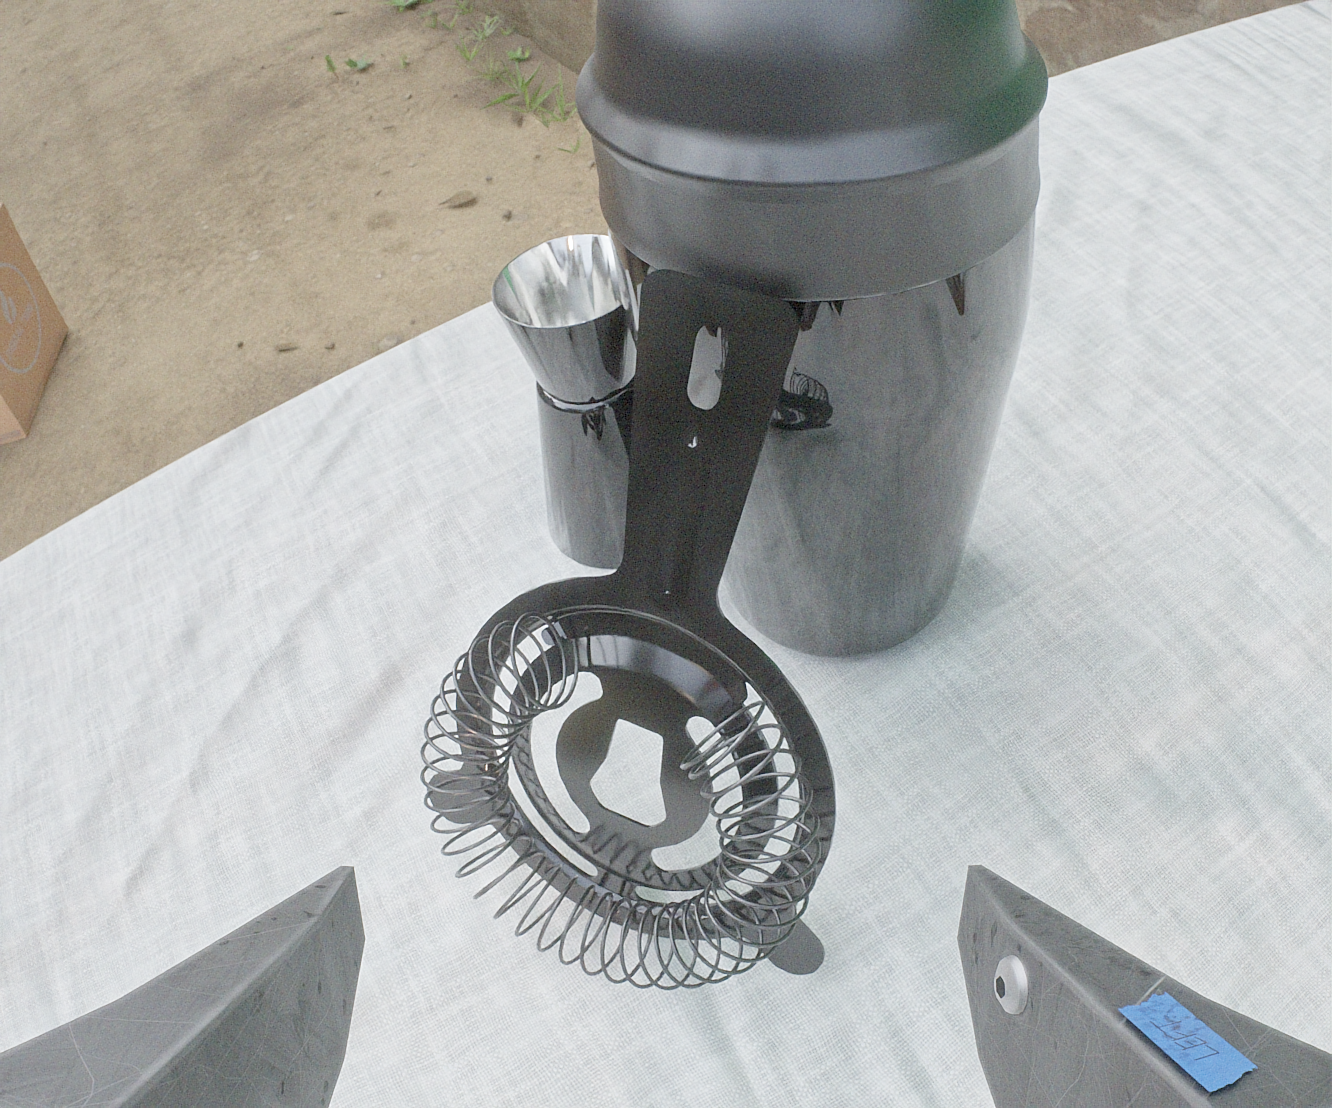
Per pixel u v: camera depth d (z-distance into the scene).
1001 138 0.179
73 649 0.344
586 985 0.255
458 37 2.399
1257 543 0.307
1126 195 0.422
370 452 0.381
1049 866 0.257
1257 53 0.500
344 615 0.337
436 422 0.386
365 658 0.325
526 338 0.277
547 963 0.260
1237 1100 0.068
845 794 0.278
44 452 1.666
